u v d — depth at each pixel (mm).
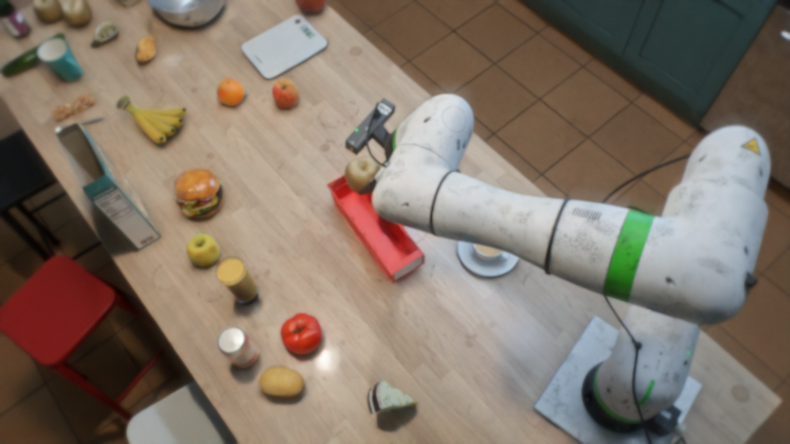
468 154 1624
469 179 905
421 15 3131
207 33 1877
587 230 796
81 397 2289
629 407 1126
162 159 1662
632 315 1158
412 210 912
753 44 2181
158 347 2366
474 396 1328
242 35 1866
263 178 1618
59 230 2632
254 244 1527
